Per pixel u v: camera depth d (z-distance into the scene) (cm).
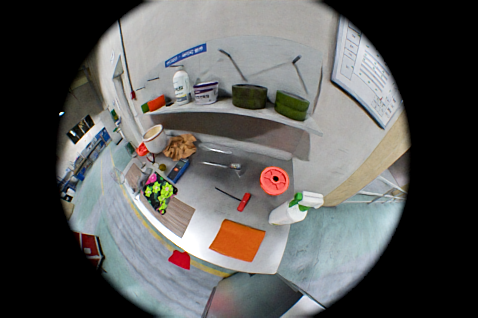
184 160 51.3
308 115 29.7
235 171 50.2
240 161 54.5
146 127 89.7
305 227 80.9
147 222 80.5
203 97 29.6
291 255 57.1
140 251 39.1
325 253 36.2
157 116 61.0
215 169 51.1
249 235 28.1
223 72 29.9
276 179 44.6
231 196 40.3
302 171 61.5
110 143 273.3
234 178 47.5
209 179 47.1
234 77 30.7
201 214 35.2
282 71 22.6
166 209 34.4
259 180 46.4
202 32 15.1
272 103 33.8
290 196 39.3
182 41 18.3
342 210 73.0
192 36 16.6
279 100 24.0
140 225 71.9
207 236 28.7
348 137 26.4
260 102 26.0
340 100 18.6
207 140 63.7
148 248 50.1
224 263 20.2
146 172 46.8
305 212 17.8
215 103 32.3
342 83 11.9
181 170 47.3
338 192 60.2
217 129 54.3
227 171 50.3
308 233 72.9
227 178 47.5
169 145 55.4
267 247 24.5
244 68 26.6
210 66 28.3
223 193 42.3
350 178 40.8
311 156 49.5
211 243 26.6
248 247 25.1
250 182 45.8
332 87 17.5
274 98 32.4
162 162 54.1
